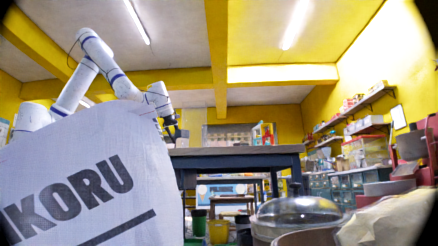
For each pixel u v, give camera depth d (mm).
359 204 1940
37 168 296
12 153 278
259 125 1238
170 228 382
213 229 2328
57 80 4333
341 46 3539
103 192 343
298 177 818
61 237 267
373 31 2817
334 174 3140
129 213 348
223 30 2653
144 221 356
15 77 4150
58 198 296
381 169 2155
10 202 250
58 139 333
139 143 437
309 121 5518
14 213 247
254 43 3510
